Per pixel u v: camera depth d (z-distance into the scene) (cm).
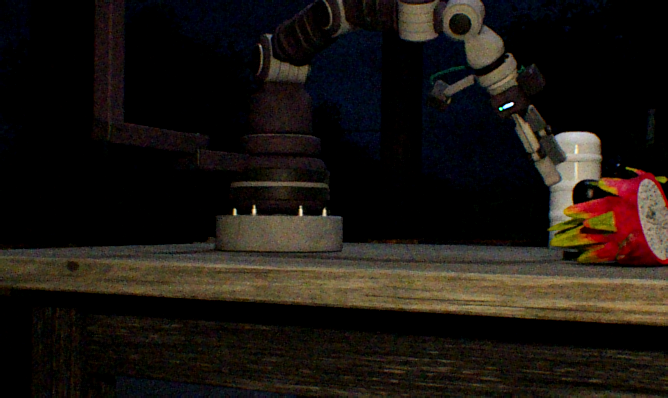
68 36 727.9
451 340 92.7
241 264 94.3
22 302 510.3
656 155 4564.0
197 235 710.7
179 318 107.2
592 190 110.5
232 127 2491.6
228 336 104.3
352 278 88.2
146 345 109.3
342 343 98.0
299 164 128.3
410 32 104.3
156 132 110.8
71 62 729.4
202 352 105.8
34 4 732.0
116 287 100.7
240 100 4003.1
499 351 90.5
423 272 85.3
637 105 4326.7
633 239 95.7
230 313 104.2
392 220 498.3
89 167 748.1
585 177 149.7
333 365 98.4
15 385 480.6
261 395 313.3
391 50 500.2
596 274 83.3
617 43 4529.4
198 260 101.9
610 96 4270.0
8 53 3796.0
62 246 518.1
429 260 107.6
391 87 500.1
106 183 583.2
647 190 98.6
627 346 85.2
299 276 90.7
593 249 99.0
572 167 149.8
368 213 3077.2
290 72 131.3
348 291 88.4
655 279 77.1
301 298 90.6
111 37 102.5
